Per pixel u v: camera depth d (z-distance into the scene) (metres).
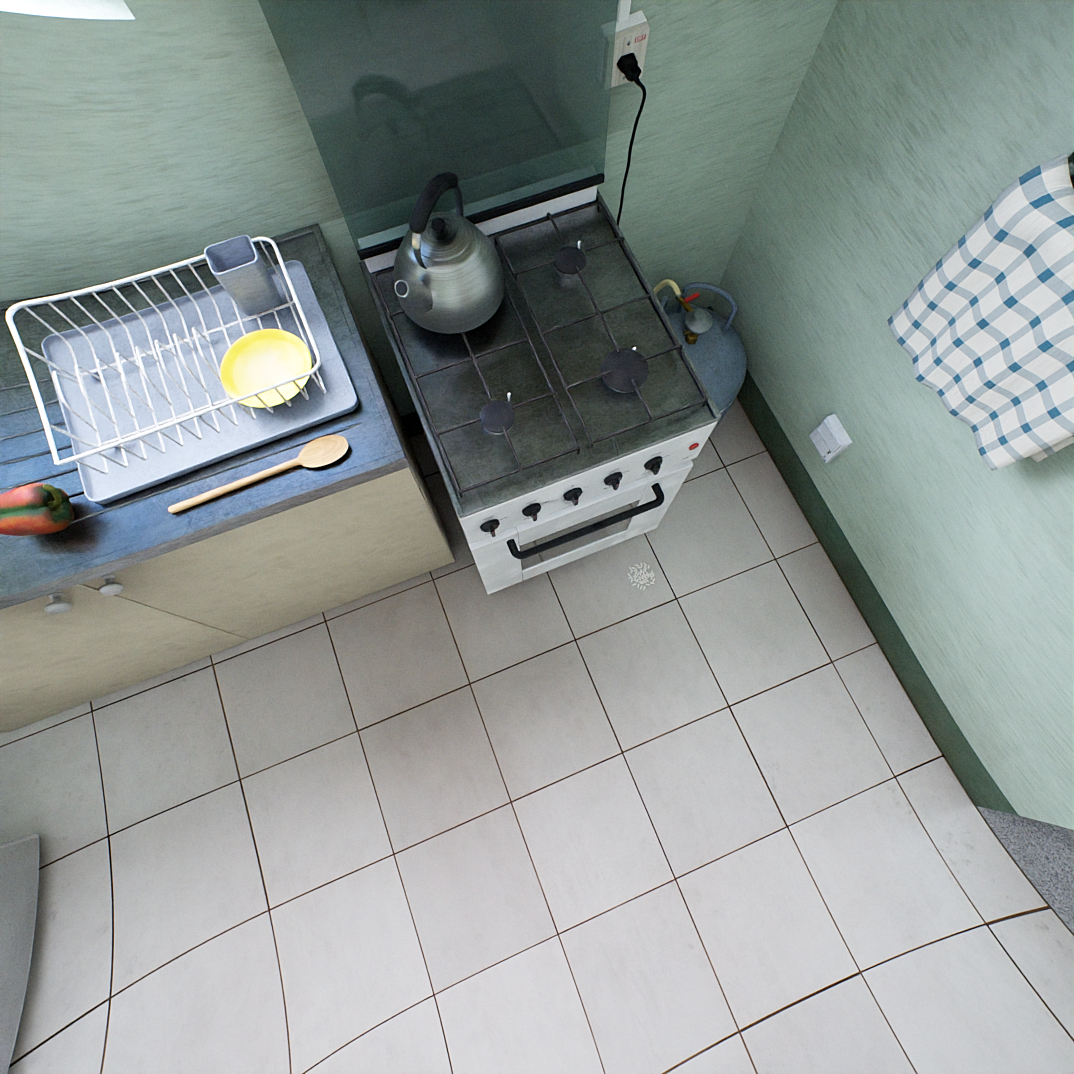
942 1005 1.539
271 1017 1.521
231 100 0.948
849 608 1.822
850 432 1.571
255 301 1.051
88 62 0.883
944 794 1.669
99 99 0.912
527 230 1.249
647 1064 1.491
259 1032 1.515
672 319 1.682
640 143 1.299
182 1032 1.522
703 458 1.972
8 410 1.050
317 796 1.665
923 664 1.634
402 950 1.556
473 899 1.590
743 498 1.929
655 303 1.166
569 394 1.107
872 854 1.623
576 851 1.624
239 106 0.957
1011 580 1.272
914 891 1.600
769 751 1.700
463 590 1.838
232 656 1.780
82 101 0.911
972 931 1.581
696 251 1.706
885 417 1.435
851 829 1.641
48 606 1.057
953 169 1.096
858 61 1.206
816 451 1.737
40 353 1.088
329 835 1.636
